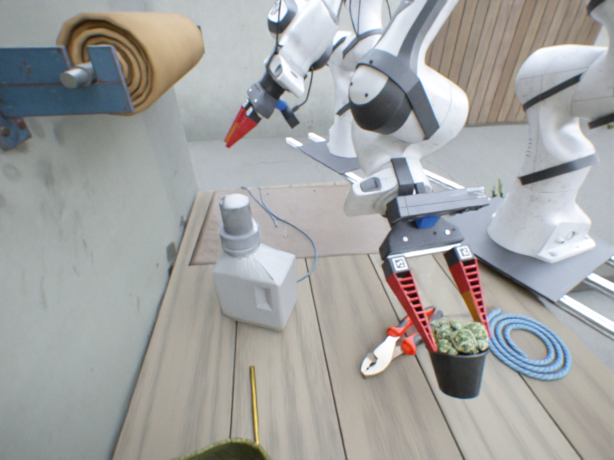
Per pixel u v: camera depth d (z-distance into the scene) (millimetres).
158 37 356
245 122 736
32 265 307
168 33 401
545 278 618
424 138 421
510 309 588
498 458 391
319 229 804
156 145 683
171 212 744
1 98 271
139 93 337
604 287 611
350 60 962
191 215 863
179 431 417
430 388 468
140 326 529
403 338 536
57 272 341
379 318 571
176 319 570
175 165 809
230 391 461
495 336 539
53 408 318
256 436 407
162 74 342
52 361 322
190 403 447
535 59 572
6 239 280
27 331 294
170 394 458
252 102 720
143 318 543
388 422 426
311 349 519
